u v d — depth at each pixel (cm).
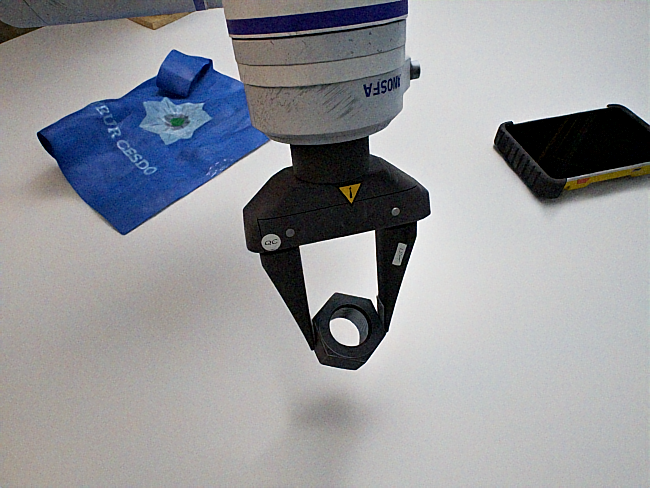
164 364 43.6
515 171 62.2
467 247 53.2
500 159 63.9
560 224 55.7
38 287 49.5
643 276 50.5
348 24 19.7
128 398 41.4
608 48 85.4
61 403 41.1
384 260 31.9
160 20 90.1
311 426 39.8
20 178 61.2
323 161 25.5
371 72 21.4
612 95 74.7
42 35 88.7
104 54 83.7
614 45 86.2
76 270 51.0
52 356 44.1
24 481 36.9
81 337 45.5
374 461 37.9
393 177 27.4
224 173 61.9
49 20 29.2
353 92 21.6
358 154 25.9
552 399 41.4
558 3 98.9
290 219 27.1
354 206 27.7
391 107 23.4
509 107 72.4
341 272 50.8
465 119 70.2
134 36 88.5
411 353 44.4
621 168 57.1
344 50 20.3
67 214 56.7
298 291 31.1
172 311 47.5
